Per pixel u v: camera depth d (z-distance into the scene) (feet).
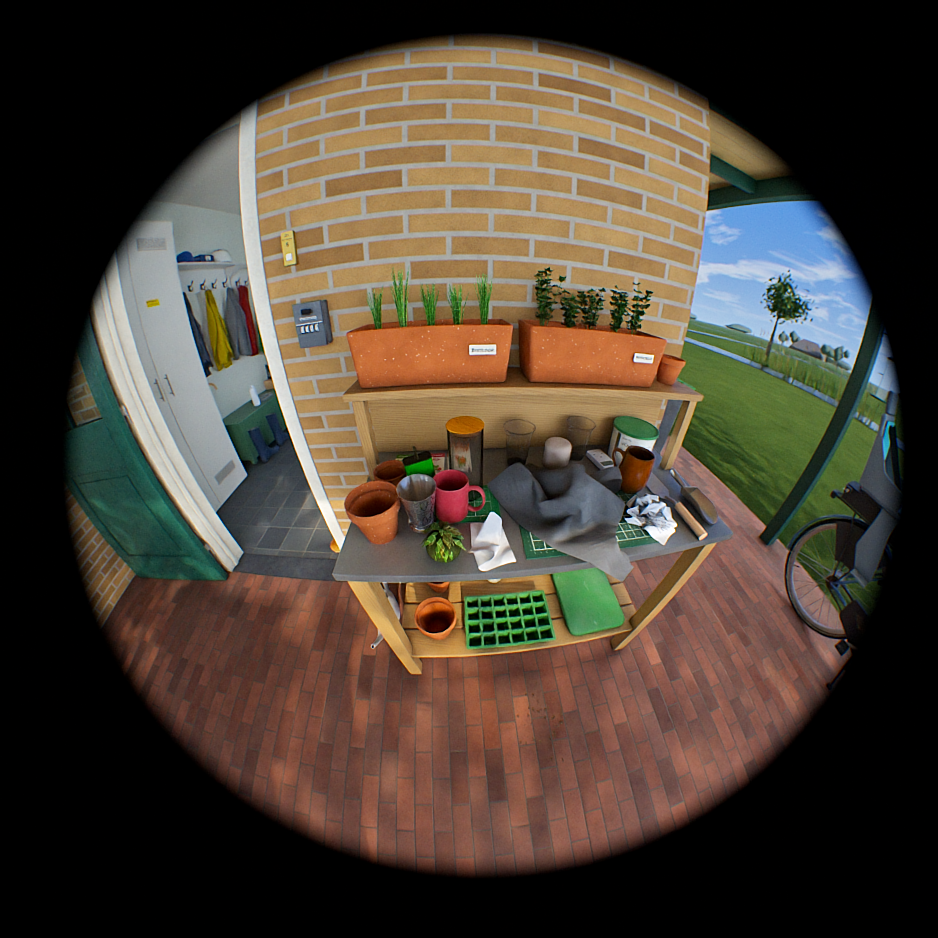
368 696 2.863
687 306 2.327
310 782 1.765
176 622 3.002
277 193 1.484
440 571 1.707
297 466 7.375
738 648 3.032
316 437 2.839
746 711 2.179
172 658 2.464
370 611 2.050
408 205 1.748
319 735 2.300
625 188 1.709
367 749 2.274
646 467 2.123
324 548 4.994
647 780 1.836
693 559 2.147
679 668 3.017
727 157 2.927
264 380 9.165
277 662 3.008
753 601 3.672
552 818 1.643
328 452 2.959
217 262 5.234
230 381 7.269
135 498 2.630
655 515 1.982
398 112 1.268
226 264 5.664
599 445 3.096
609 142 1.470
